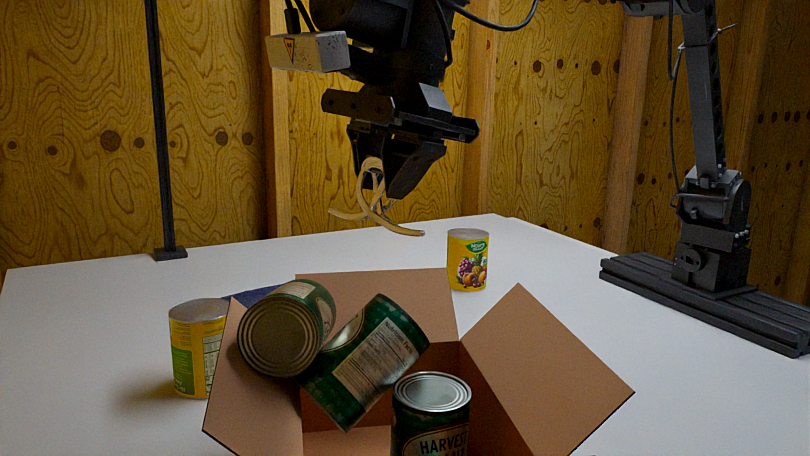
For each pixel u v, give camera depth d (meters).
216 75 1.476
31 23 1.281
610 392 0.472
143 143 1.435
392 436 0.556
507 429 0.541
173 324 0.729
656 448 0.669
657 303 1.080
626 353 0.889
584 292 1.125
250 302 1.003
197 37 1.437
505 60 1.857
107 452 0.642
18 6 1.264
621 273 1.147
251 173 1.572
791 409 0.752
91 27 1.333
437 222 1.597
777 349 0.899
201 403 0.736
